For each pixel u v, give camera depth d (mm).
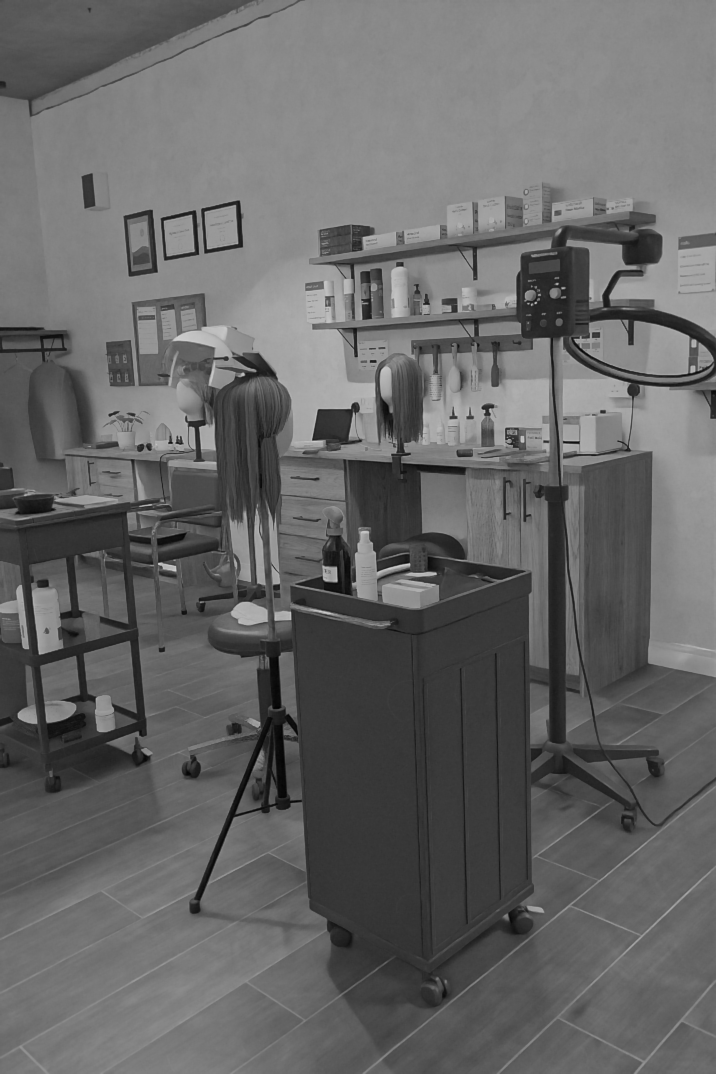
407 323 4510
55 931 2304
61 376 6555
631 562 3838
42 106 6648
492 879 2078
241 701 3798
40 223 6862
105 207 6205
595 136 3820
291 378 5298
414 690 1836
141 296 6157
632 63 3666
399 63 4430
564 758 2870
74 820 2864
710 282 3593
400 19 4385
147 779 3124
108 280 6389
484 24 4086
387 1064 1824
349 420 4702
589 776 2777
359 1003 1999
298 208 5042
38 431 6839
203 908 2373
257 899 2402
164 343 6048
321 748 2059
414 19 4331
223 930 2277
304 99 4882
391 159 4556
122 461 5940
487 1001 1988
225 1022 1960
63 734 3126
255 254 5335
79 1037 1936
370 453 4269
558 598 2807
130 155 5988
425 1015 1954
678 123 3582
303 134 4928
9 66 5941
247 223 5338
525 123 4028
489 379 4373
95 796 3018
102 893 2461
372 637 1891
